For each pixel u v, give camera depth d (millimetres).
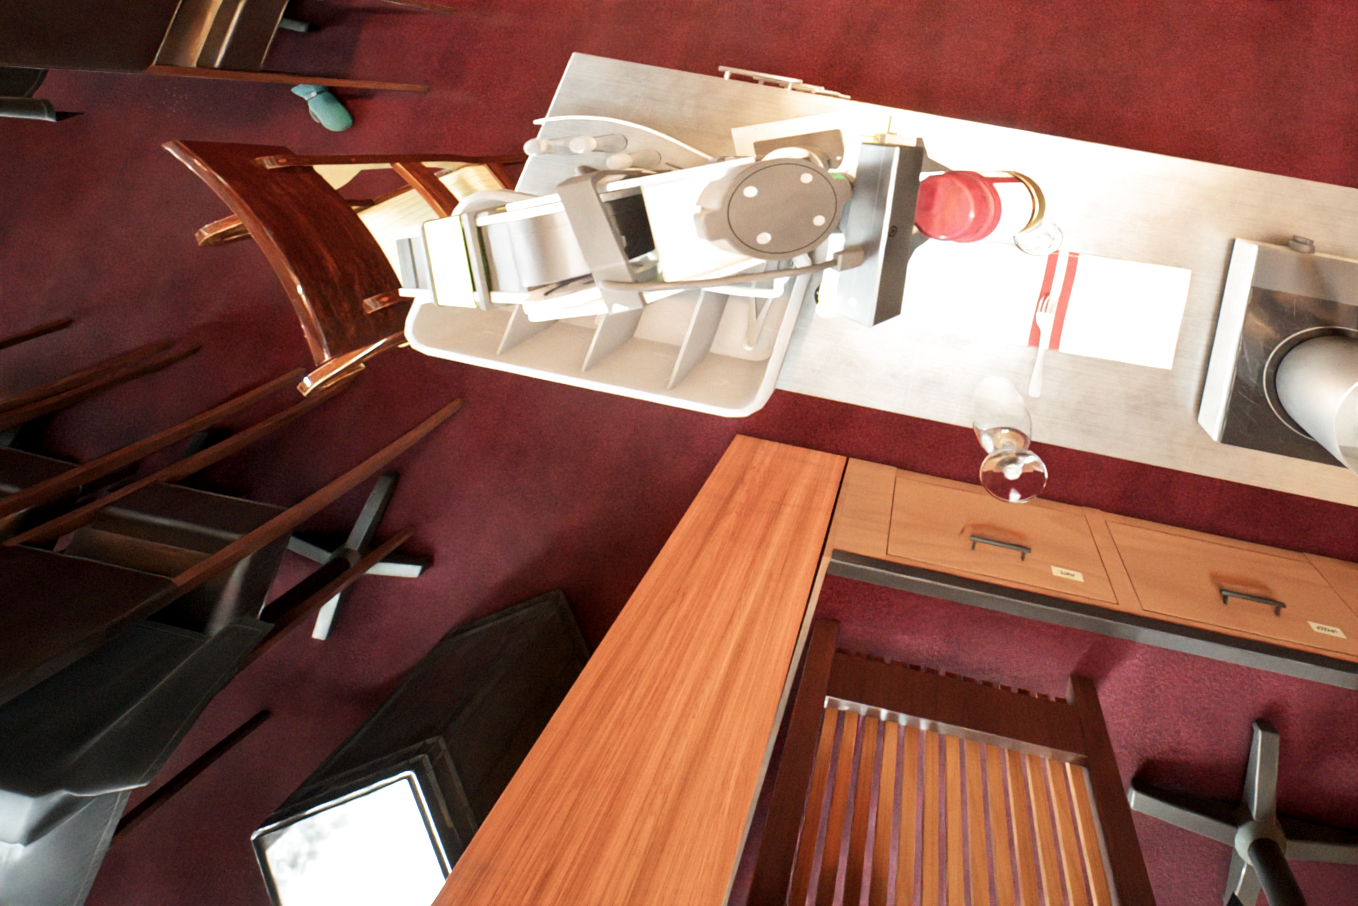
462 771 1103
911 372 696
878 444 1499
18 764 791
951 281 710
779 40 1699
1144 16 1686
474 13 1736
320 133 1682
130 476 1528
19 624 858
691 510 1212
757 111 757
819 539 1194
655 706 823
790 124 740
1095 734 995
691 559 1088
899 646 1117
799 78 1677
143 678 916
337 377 1002
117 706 875
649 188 215
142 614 923
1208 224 718
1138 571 1264
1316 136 1613
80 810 799
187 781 1259
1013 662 1108
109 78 1727
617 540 1474
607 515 1485
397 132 1677
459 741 1124
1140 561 1297
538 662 1320
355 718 1418
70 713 855
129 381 1571
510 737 1198
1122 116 1636
